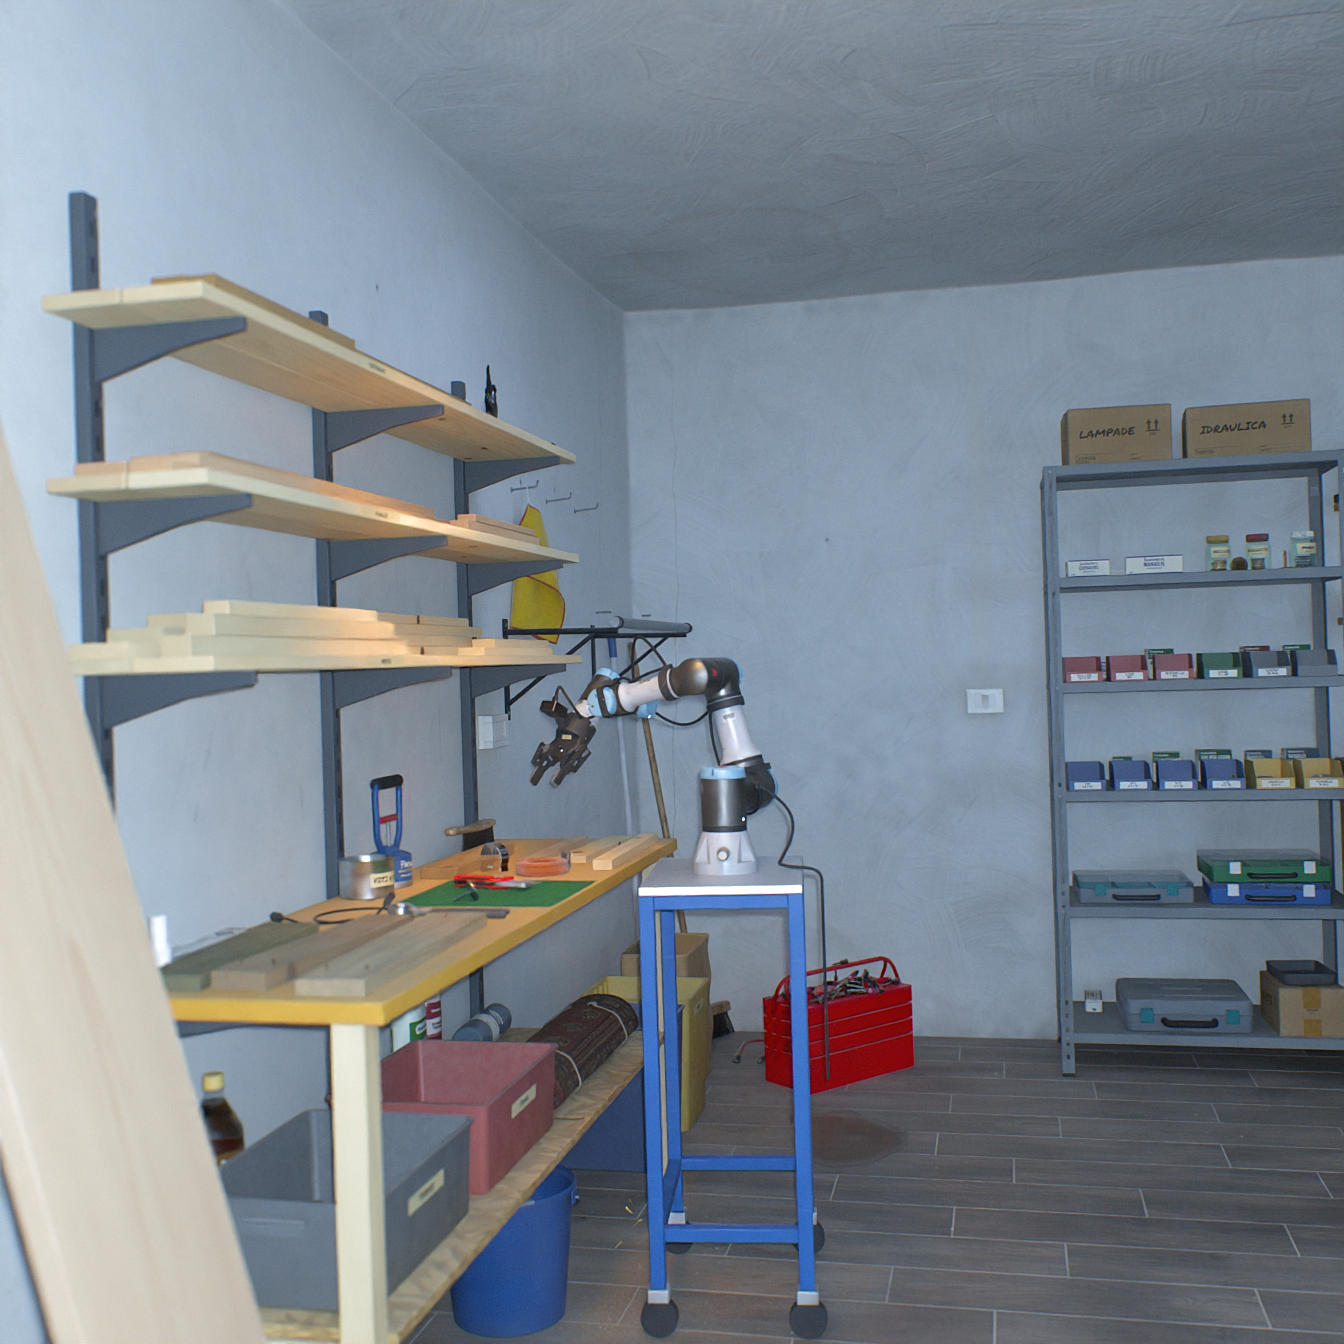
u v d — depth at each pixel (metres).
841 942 4.891
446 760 3.338
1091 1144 3.716
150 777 2.184
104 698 2.032
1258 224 4.202
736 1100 4.182
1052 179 3.727
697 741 4.997
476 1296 2.744
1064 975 4.715
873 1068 4.368
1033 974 4.751
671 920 3.103
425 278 3.303
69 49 2.044
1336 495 4.461
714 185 3.708
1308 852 4.563
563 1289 2.814
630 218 3.947
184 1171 1.433
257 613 2.143
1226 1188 3.385
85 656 1.946
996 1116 3.964
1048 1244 3.096
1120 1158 3.607
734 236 4.135
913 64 3.028
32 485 1.938
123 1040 1.408
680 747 5.011
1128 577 4.268
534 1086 2.601
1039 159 3.578
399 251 3.161
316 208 2.777
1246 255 4.534
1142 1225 3.183
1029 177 3.703
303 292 2.717
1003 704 4.736
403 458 3.150
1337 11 2.822
